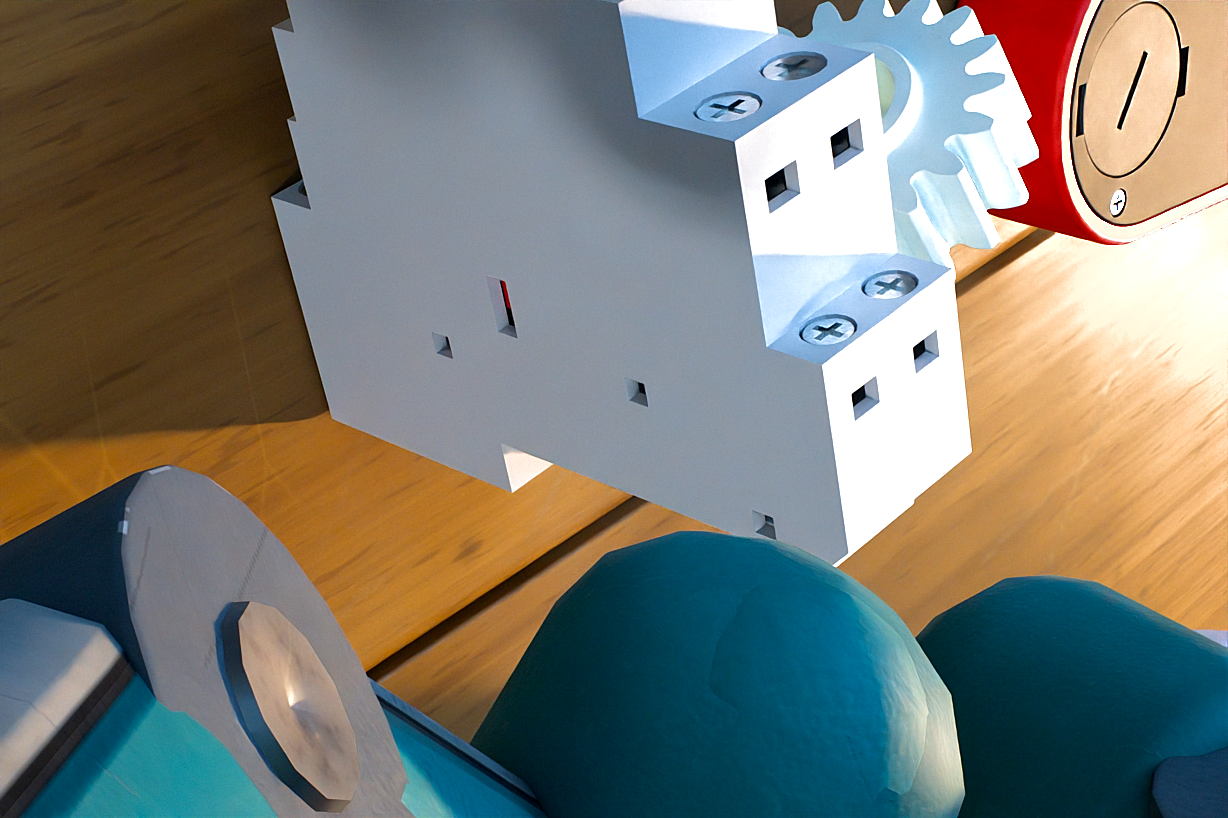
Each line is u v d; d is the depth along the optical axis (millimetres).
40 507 226
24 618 64
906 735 96
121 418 231
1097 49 304
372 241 227
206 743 66
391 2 205
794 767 93
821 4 281
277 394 245
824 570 102
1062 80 301
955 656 127
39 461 225
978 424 347
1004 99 262
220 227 233
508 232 210
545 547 283
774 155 187
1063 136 304
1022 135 266
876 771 95
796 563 101
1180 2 316
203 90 227
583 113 194
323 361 245
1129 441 382
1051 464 366
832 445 193
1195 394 394
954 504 348
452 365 228
